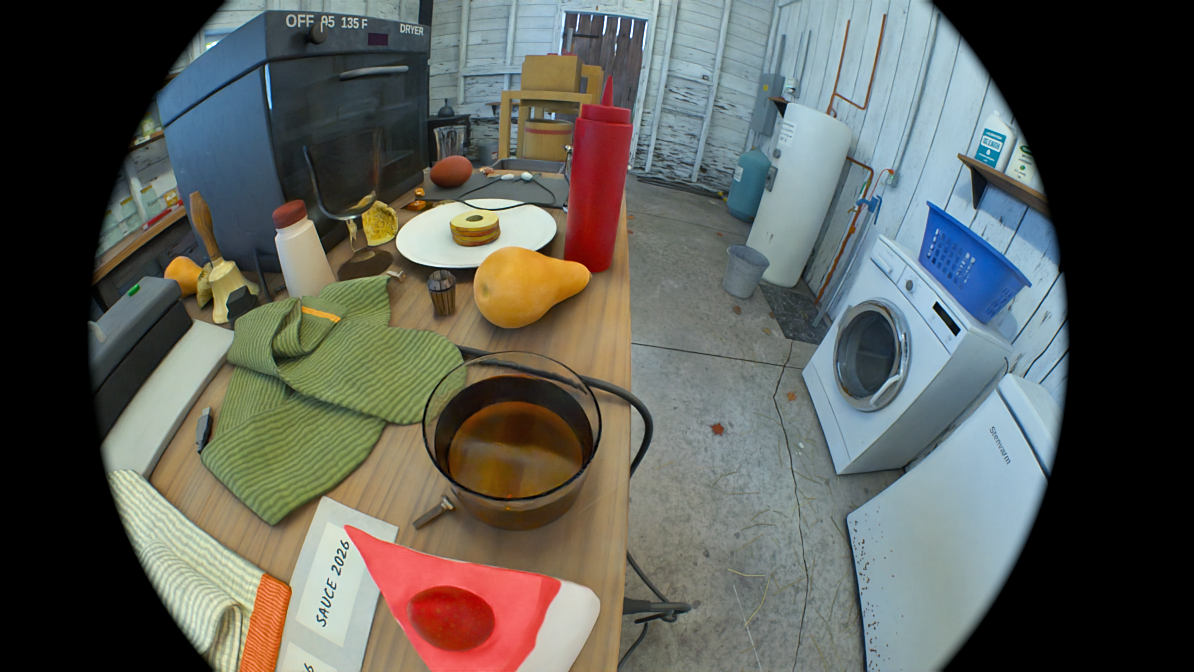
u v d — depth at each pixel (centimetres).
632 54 283.9
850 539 85.0
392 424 20.6
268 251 29.9
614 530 17.3
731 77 283.9
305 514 14.3
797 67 203.6
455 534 16.0
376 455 18.6
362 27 23.5
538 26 267.9
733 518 96.2
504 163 154.6
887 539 64.0
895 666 33.7
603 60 293.2
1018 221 44.3
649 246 232.1
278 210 21.9
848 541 84.5
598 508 18.3
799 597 71.8
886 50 92.3
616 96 323.6
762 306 194.0
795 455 115.4
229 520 11.7
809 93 196.0
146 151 50.0
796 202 176.2
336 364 21.7
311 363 21.6
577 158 29.0
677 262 219.6
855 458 97.2
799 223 183.1
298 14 13.9
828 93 169.4
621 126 26.0
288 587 10.3
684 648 63.9
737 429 124.3
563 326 29.8
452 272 34.5
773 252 205.1
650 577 81.5
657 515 97.1
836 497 99.6
